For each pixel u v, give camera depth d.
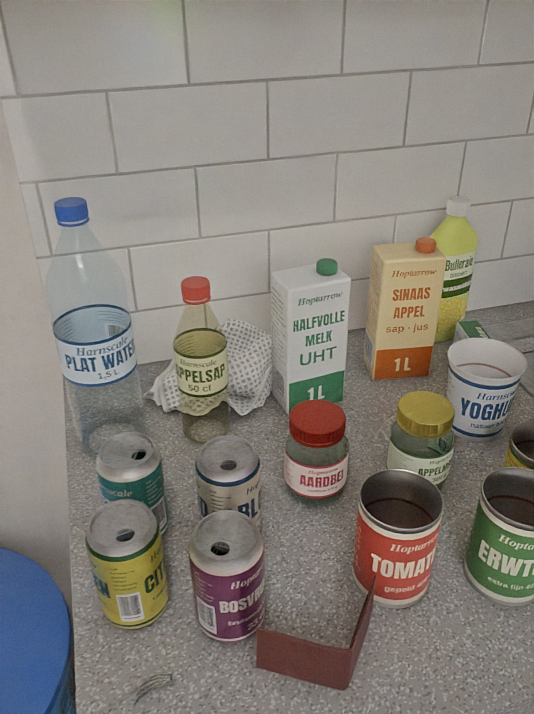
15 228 0.828
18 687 0.769
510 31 0.864
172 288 0.926
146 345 0.963
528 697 0.544
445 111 0.899
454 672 0.563
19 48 0.718
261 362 0.865
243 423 0.856
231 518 0.570
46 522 1.100
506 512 0.651
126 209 0.847
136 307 0.926
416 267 0.840
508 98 0.915
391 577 0.593
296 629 0.600
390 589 0.603
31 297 0.882
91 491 0.754
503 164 0.970
